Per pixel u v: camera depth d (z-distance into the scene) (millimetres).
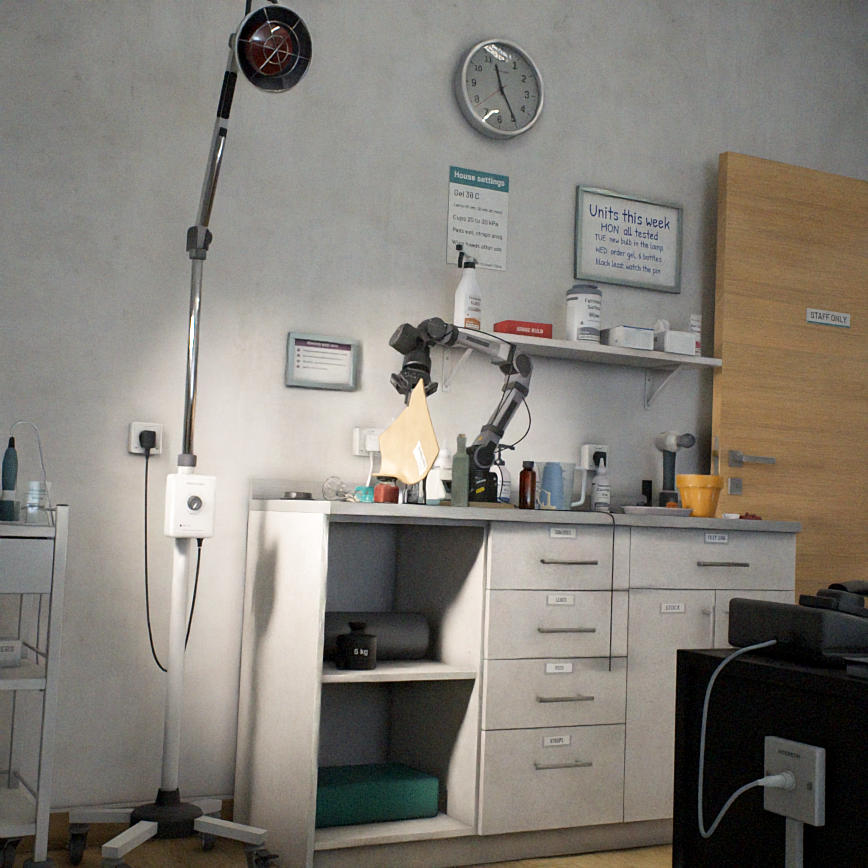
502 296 3924
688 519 3509
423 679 3158
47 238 3278
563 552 3333
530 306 3971
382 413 3711
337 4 3698
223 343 3489
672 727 3477
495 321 3908
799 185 4320
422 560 3532
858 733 1253
